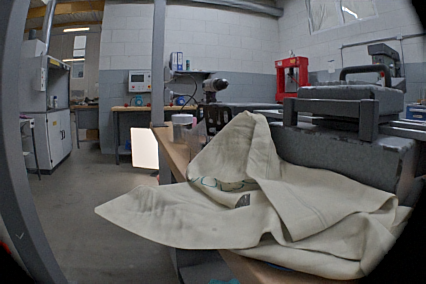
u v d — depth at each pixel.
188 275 0.785
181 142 0.699
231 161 0.385
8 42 0.493
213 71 3.709
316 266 0.115
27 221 0.532
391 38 1.810
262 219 0.194
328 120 0.332
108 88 3.514
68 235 1.156
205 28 3.950
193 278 0.763
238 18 4.134
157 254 1.133
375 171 0.181
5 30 0.466
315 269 0.114
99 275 0.835
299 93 0.359
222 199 0.273
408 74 1.635
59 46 12.692
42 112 2.182
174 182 0.814
